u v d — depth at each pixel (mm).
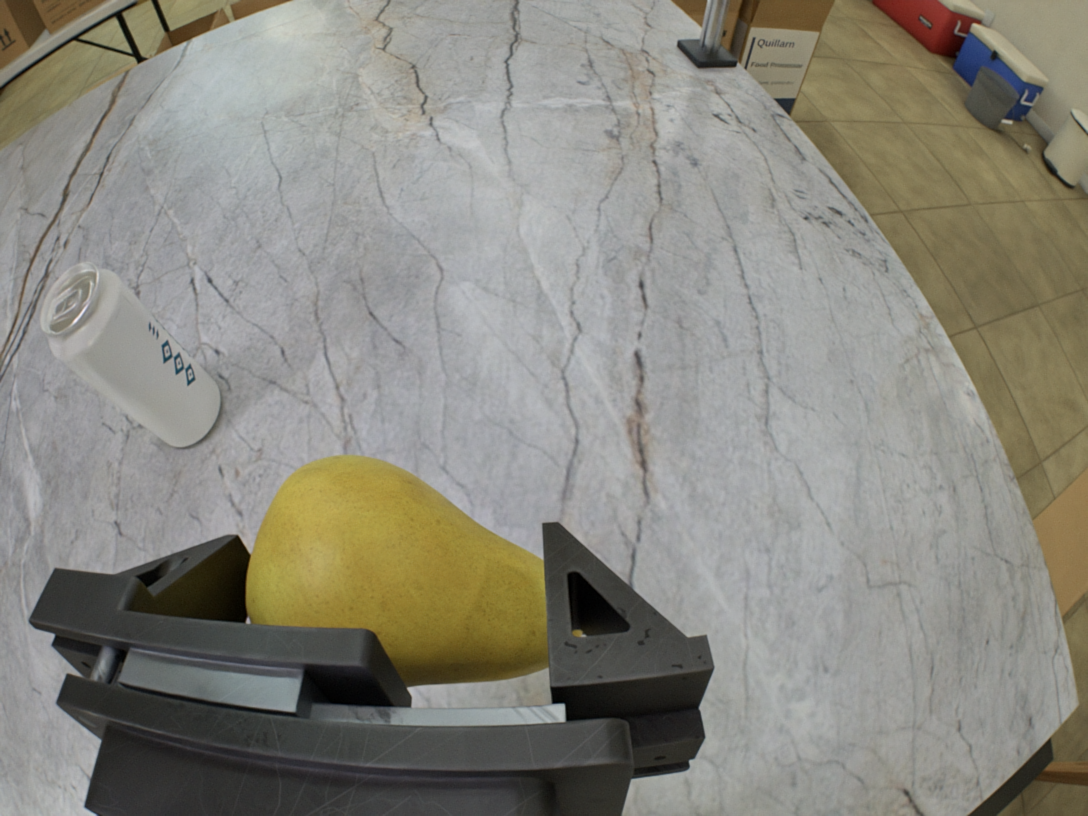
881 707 317
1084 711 841
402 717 79
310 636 83
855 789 293
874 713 316
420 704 328
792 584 358
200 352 430
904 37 2109
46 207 532
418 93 565
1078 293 1416
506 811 63
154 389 322
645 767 119
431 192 497
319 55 617
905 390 418
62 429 401
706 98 567
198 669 79
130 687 76
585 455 396
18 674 305
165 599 101
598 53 602
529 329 436
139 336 293
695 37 631
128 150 561
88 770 281
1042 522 1070
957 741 298
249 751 66
